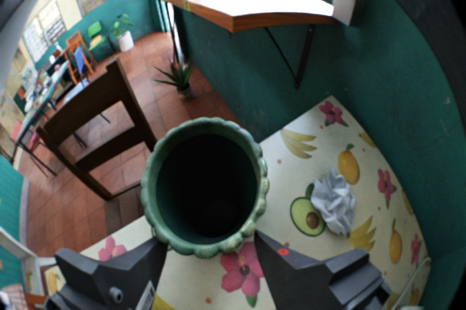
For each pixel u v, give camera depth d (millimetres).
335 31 320
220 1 250
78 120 309
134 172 1127
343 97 408
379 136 321
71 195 1005
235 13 193
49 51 1309
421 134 170
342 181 241
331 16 268
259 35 638
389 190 239
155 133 1306
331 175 255
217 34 980
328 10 299
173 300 182
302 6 262
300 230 232
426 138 155
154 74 1784
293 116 695
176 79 1206
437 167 122
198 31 1248
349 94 381
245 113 1157
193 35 1408
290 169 287
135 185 600
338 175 256
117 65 287
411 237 162
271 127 915
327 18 269
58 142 294
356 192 252
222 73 1213
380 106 288
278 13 215
